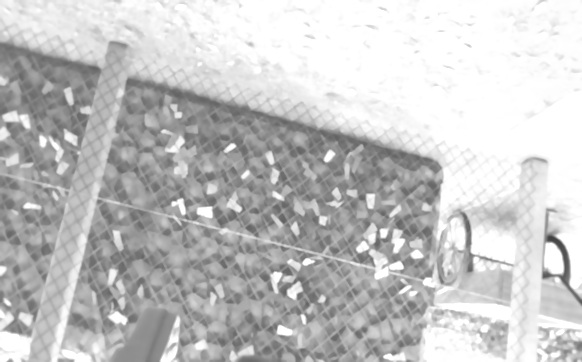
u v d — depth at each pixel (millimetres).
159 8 1941
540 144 2306
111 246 2497
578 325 3037
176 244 2536
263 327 2511
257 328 2507
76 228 2147
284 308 2497
